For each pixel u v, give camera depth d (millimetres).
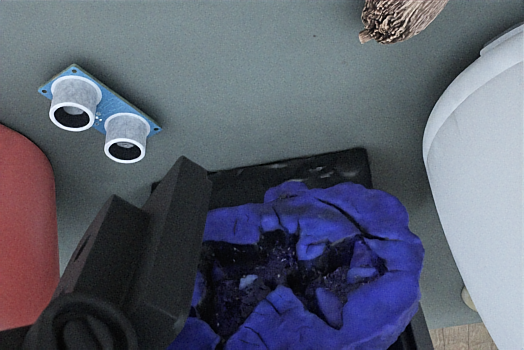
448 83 244
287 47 224
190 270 85
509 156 193
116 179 289
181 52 224
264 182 276
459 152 214
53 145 266
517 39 207
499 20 218
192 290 82
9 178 235
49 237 244
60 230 326
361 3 209
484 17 217
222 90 242
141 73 232
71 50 221
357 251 111
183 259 84
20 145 251
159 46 221
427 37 223
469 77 217
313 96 247
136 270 86
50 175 267
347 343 94
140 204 308
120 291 83
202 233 93
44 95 228
